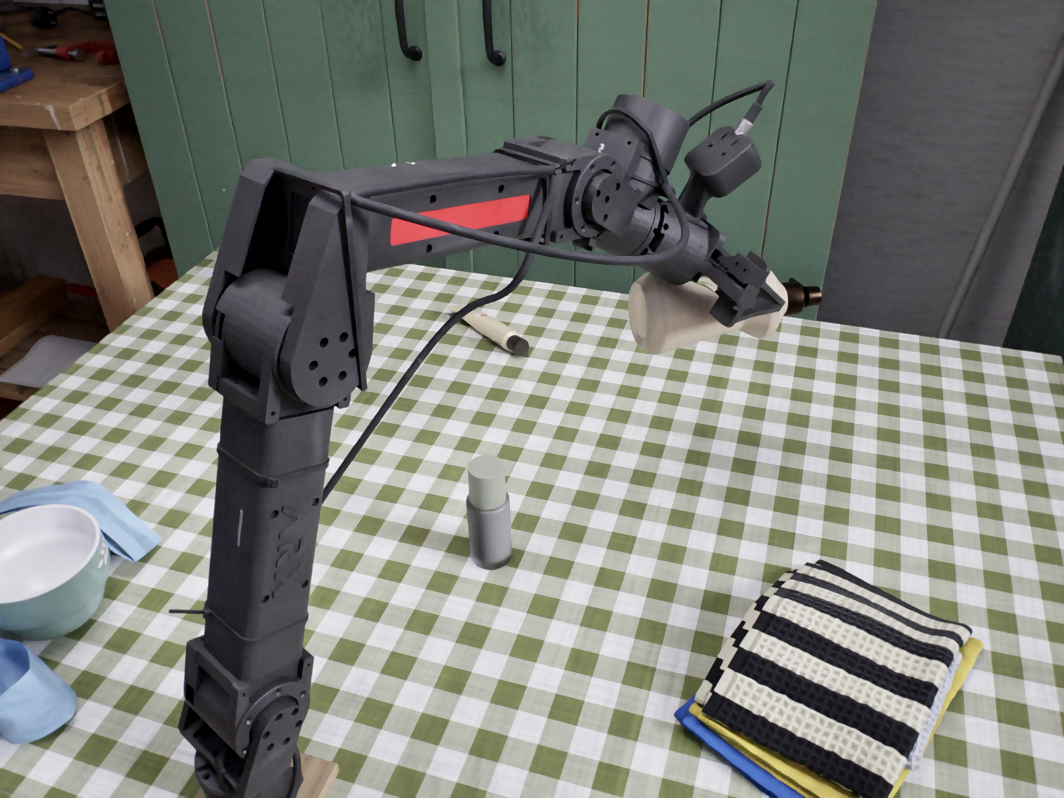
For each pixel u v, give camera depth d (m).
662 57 1.173
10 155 1.539
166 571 0.866
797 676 0.709
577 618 0.811
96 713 0.740
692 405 1.060
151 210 2.233
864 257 1.795
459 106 1.278
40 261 2.446
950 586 0.830
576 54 1.202
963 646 0.765
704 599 0.825
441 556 0.876
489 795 0.677
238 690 0.566
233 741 0.581
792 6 1.094
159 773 0.696
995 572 0.843
